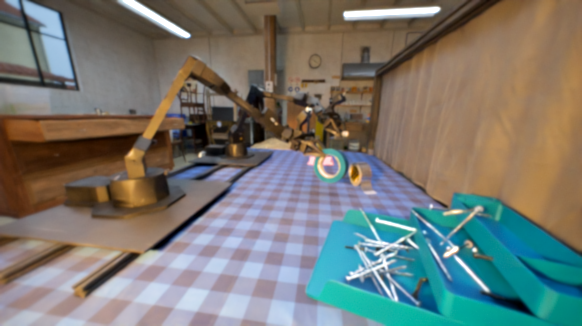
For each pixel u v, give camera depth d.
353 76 4.156
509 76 0.431
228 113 4.712
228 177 0.861
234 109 4.685
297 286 0.320
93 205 0.512
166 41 5.023
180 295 0.300
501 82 0.449
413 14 3.292
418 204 0.629
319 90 4.777
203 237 0.441
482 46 0.509
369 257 0.381
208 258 0.378
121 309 0.277
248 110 0.656
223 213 0.549
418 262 0.370
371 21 4.191
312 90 4.800
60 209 0.501
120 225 0.435
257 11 2.368
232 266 0.359
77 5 3.477
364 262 0.338
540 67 0.381
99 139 1.613
